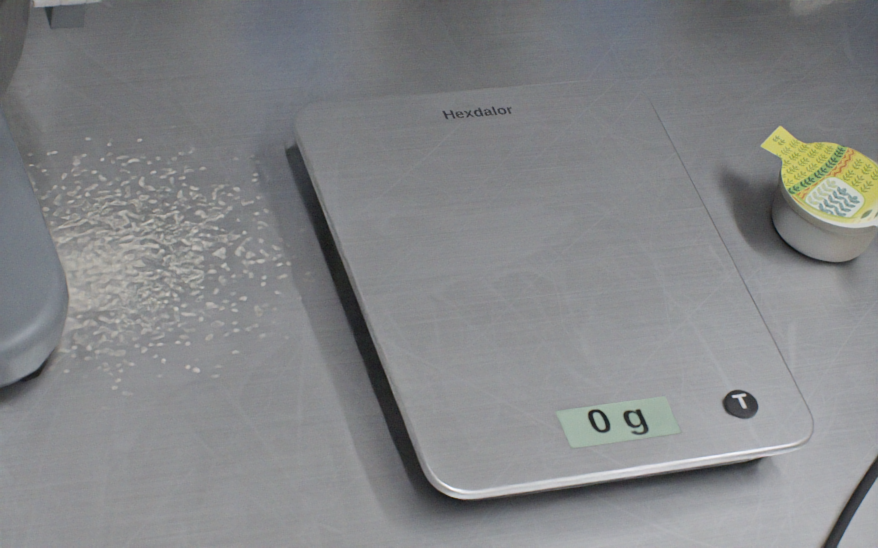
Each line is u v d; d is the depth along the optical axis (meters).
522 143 1.310
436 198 1.268
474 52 1.399
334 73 1.364
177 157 1.294
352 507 1.157
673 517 1.192
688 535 1.186
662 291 1.254
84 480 1.136
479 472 1.148
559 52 1.414
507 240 1.257
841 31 1.482
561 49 1.416
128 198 1.266
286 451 1.172
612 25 1.441
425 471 1.145
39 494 1.125
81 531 1.116
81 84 1.318
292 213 1.282
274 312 1.232
